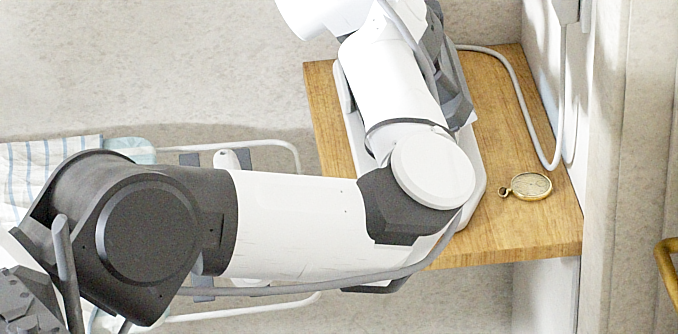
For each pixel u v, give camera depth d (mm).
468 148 2258
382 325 2700
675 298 1901
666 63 1921
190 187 1647
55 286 1606
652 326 2114
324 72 2418
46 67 2401
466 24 2440
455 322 2713
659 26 1896
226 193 1658
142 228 1573
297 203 1683
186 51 2413
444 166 1744
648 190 2008
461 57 2437
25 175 2330
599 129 1992
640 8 1881
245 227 1657
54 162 2348
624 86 1937
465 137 2275
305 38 1926
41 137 2458
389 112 1813
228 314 2147
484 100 2362
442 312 2700
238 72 2439
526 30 2421
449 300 2689
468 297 2690
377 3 1859
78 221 1597
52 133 2457
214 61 2426
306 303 2158
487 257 2142
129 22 2380
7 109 2428
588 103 2108
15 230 1622
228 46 2416
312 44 2429
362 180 1725
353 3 1904
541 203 2200
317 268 1699
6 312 1489
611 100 1949
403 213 1709
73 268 1527
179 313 2644
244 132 2491
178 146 2393
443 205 1723
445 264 2140
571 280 2285
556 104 2279
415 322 2704
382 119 1814
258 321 2669
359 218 1701
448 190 1729
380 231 1697
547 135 2302
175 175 1651
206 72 2433
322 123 2333
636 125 1959
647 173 1995
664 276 1925
